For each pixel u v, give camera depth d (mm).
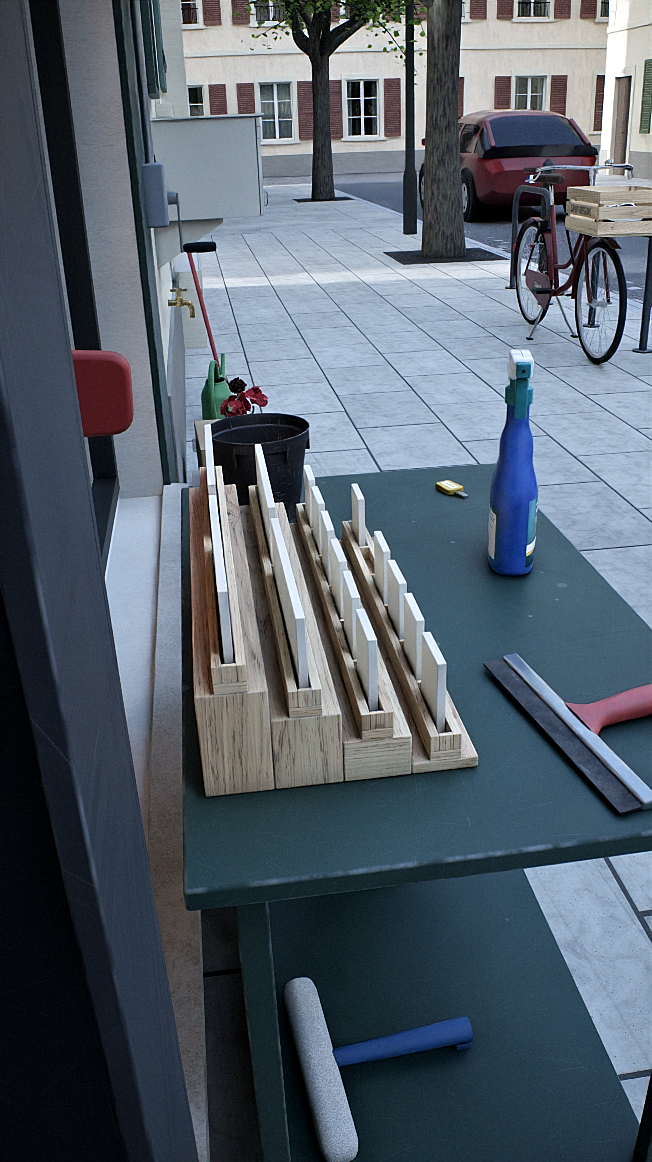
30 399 140
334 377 5264
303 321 6805
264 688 772
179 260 4834
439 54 8915
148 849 1250
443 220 9556
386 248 10646
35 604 137
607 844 747
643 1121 1018
